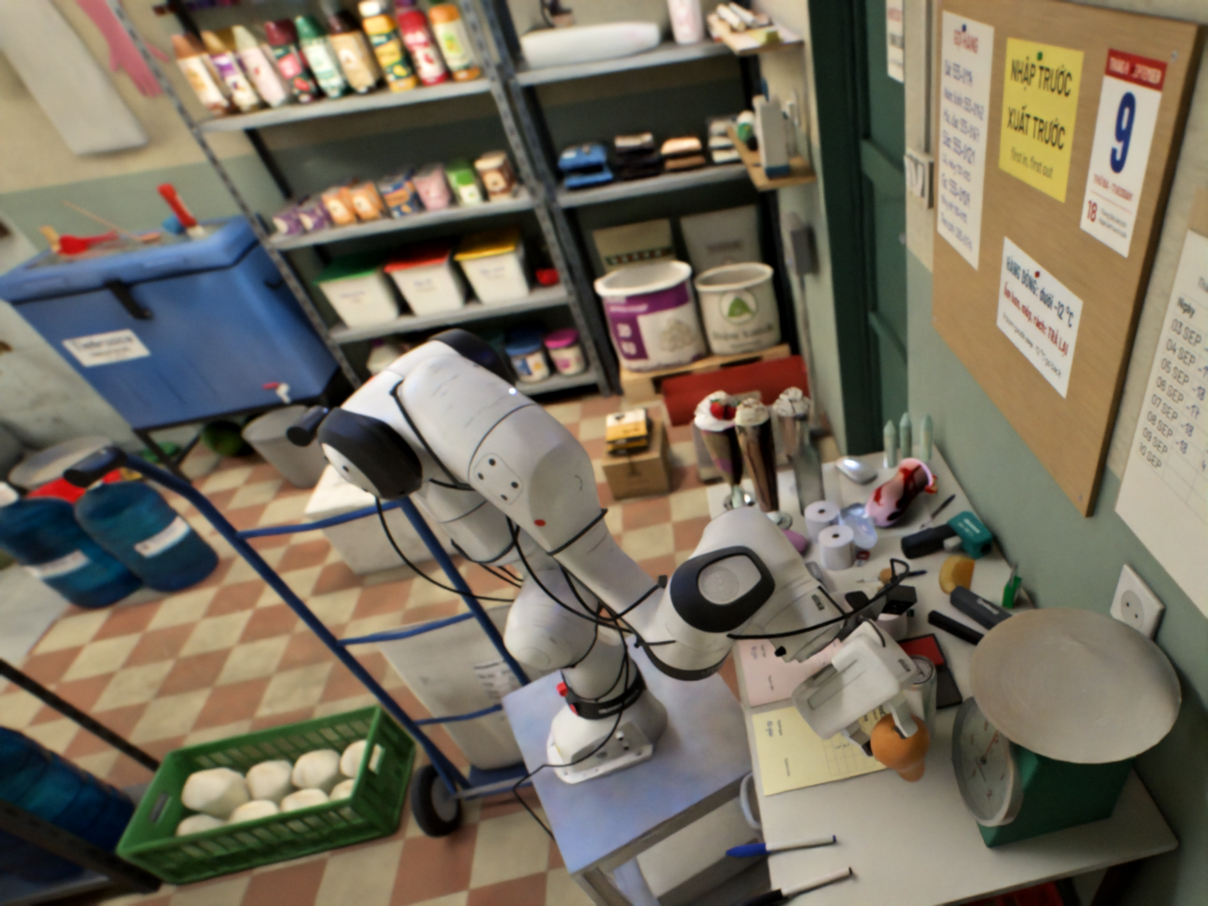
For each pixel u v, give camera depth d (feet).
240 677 7.675
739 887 4.981
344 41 7.924
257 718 7.226
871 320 7.667
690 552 8.436
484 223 10.500
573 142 10.031
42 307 8.707
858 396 8.508
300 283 10.281
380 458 2.274
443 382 2.130
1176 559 2.342
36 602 9.001
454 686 5.635
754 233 10.851
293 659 7.792
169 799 6.043
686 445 10.149
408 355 2.399
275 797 6.231
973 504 4.462
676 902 4.813
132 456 3.469
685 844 4.882
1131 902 3.445
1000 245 3.146
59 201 9.291
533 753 4.135
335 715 6.255
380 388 2.312
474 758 6.260
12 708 7.680
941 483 4.667
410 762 6.558
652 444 9.167
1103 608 3.039
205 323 9.215
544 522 2.288
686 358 10.869
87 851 5.448
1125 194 2.186
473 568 8.620
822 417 10.333
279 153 9.425
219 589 8.817
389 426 2.257
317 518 8.086
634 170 9.533
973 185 3.282
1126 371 2.462
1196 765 2.595
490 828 6.074
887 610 2.799
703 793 3.839
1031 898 4.609
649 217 10.912
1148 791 3.011
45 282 8.457
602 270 11.306
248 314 9.247
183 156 9.238
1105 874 3.336
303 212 8.921
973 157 3.214
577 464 2.275
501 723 5.969
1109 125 2.188
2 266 9.643
